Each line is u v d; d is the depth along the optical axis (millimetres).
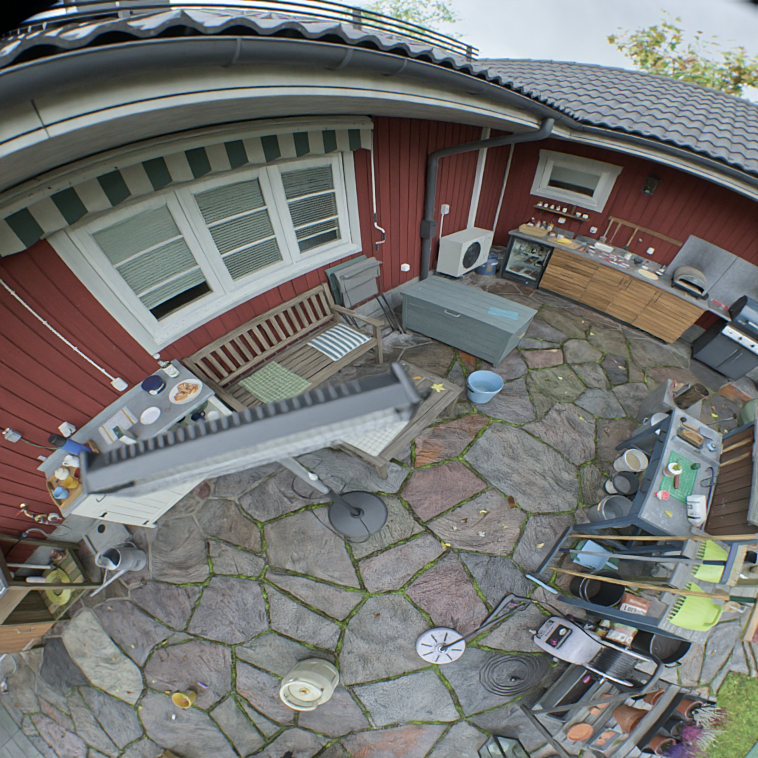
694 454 1463
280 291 2080
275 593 1665
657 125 1191
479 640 1493
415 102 709
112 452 413
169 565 1705
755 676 902
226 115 617
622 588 1456
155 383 1584
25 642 852
